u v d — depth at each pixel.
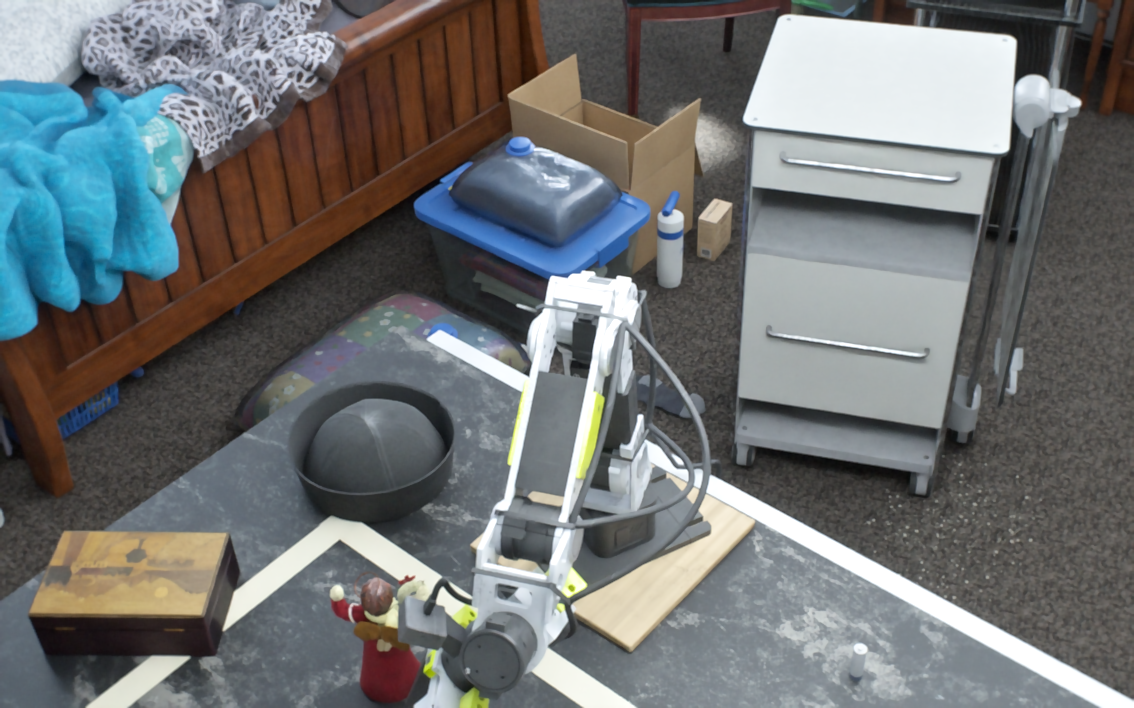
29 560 2.842
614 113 3.660
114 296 2.707
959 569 2.759
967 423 2.916
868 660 1.548
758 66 4.377
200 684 1.546
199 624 1.537
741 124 4.106
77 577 1.577
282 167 3.179
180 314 3.098
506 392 1.913
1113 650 2.597
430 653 1.378
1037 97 2.425
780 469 2.989
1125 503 2.886
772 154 2.458
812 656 1.554
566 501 1.298
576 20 4.656
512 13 3.604
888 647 1.561
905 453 2.852
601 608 1.599
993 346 3.288
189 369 3.300
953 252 2.560
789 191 2.731
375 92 3.325
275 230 3.242
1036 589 2.715
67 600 1.551
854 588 1.628
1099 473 2.955
